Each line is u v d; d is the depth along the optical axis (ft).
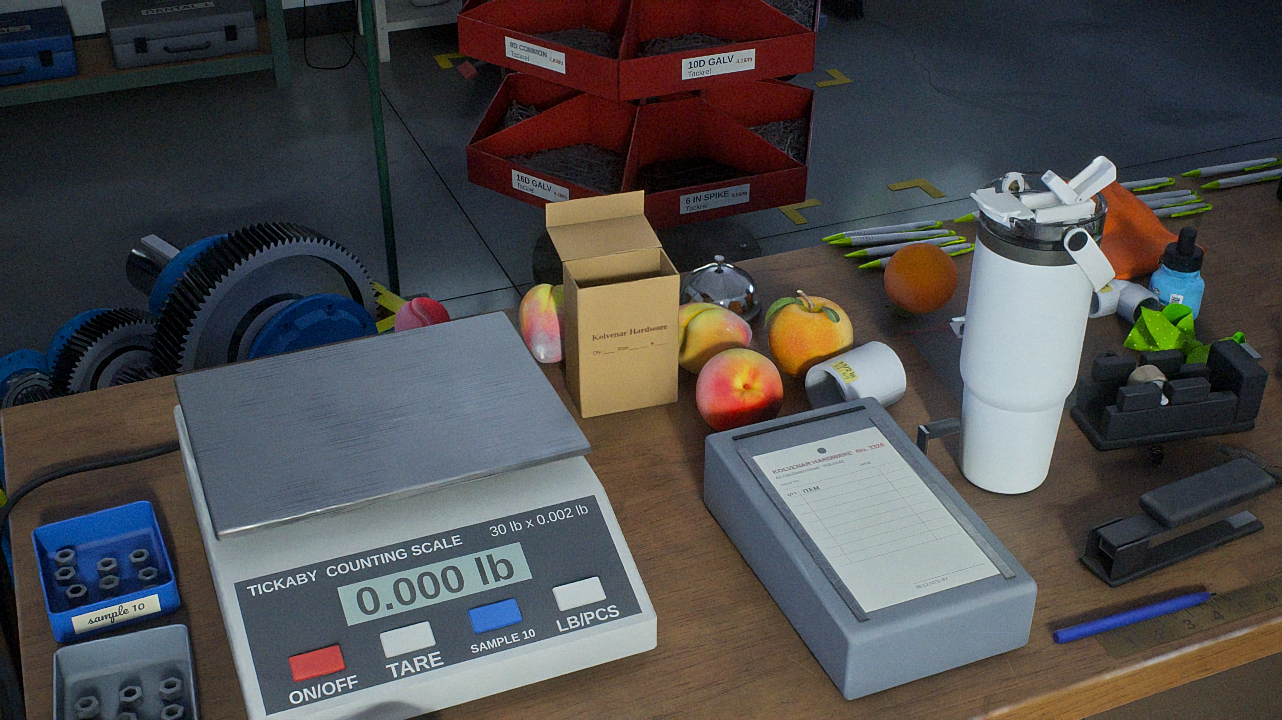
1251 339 4.730
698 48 9.705
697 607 3.673
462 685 3.320
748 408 4.136
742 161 10.279
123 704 3.357
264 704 3.189
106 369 8.417
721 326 4.434
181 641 3.499
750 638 3.581
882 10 16.209
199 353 8.554
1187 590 3.727
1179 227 5.375
